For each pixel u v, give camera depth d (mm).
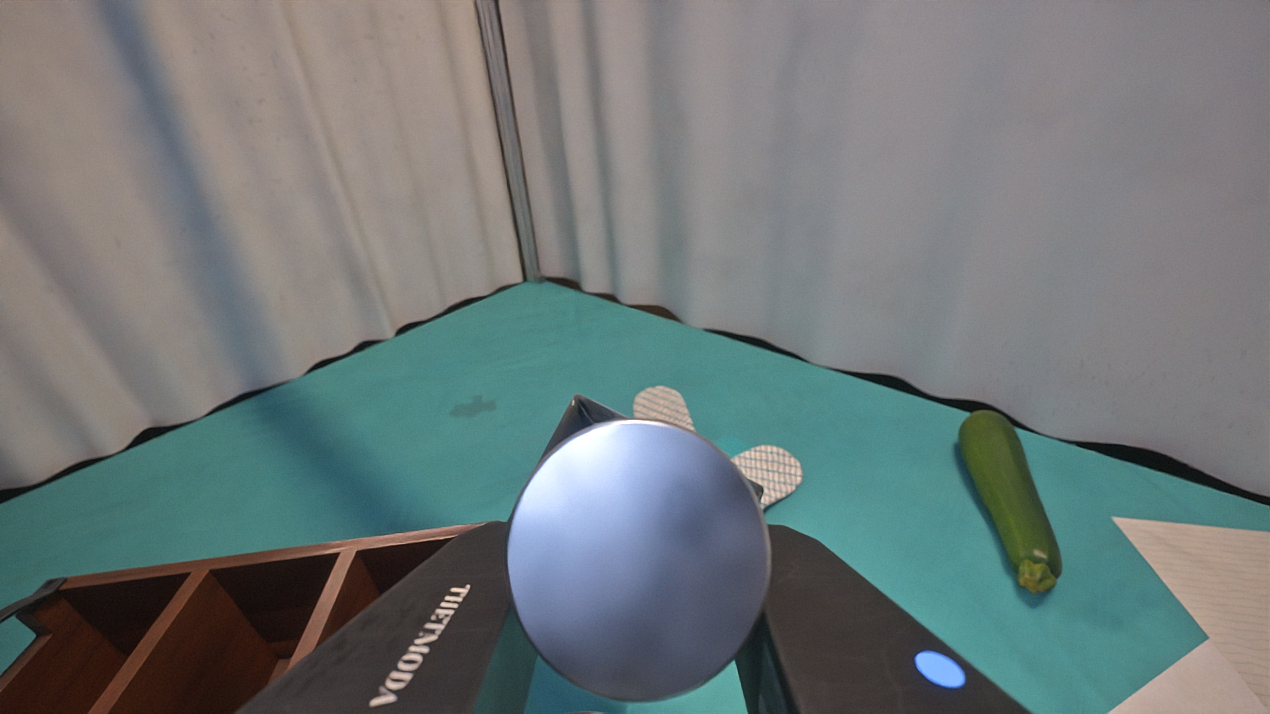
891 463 518
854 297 623
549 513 73
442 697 59
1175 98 385
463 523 485
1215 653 342
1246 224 401
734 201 687
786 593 77
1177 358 464
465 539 92
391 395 692
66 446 596
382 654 66
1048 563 375
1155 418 496
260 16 612
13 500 556
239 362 704
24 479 572
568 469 75
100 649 334
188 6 568
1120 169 425
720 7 587
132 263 589
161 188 590
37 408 568
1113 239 441
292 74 646
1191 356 458
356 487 538
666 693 68
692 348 751
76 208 536
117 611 327
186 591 304
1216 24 357
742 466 516
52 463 588
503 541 91
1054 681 334
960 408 752
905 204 551
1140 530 429
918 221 555
